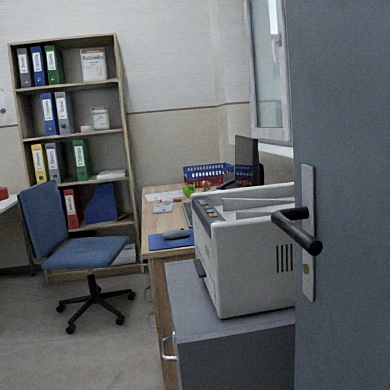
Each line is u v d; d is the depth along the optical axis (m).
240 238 0.776
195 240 1.120
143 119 2.860
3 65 2.619
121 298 2.390
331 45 0.377
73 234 2.846
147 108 2.848
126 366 1.673
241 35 2.505
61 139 2.788
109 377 1.598
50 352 1.815
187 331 0.786
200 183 2.531
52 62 2.411
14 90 2.376
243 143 1.552
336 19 0.358
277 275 0.807
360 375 0.377
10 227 2.866
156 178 2.968
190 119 2.915
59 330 2.030
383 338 0.329
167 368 1.368
